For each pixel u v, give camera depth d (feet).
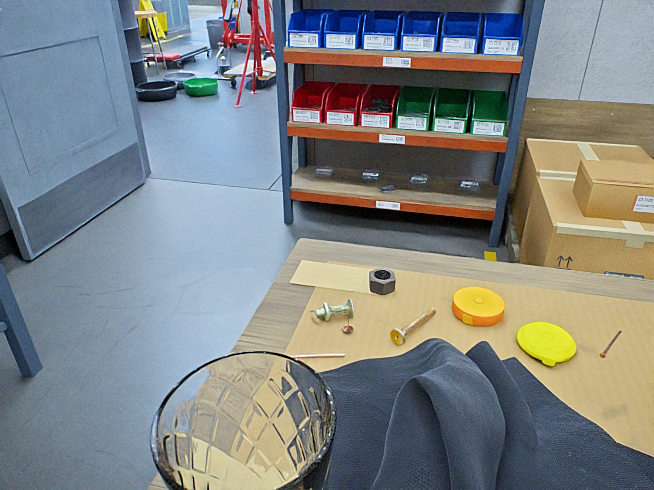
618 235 4.737
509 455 1.105
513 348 1.495
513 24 6.883
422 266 1.897
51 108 7.202
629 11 6.576
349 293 1.739
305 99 7.969
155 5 26.346
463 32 7.093
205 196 9.181
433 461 0.984
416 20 7.158
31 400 4.967
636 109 7.077
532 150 6.706
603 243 4.809
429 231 8.014
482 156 7.970
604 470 1.100
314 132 7.349
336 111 7.156
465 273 1.855
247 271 6.998
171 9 28.416
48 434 4.614
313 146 8.573
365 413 1.277
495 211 7.286
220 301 6.391
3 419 4.764
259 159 10.851
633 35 6.696
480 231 8.014
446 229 8.072
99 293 6.543
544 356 1.423
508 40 6.212
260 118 13.589
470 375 1.160
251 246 7.601
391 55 6.582
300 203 8.921
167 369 5.340
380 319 1.614
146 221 8.317
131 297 6.466
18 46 6.531
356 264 1.909
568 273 1.855
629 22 6.635
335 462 1.154
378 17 7.255
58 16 7.129
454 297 1.643
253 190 9.416
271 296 1.730
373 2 7.250
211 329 5.912
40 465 4.334
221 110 14.293
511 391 1.220
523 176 6.948
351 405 1.298
